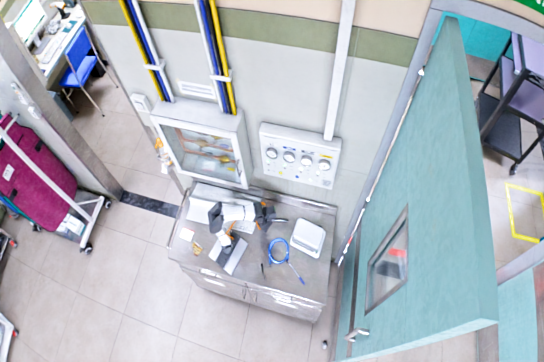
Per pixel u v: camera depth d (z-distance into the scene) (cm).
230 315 245.3
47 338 237.5
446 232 62.7
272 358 229.9
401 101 107.0
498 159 299.0
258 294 197.4
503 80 259.1
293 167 149.4
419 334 68.3
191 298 252.3
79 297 254.2
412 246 83.6
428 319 64.7
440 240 65.2
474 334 227.5
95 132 337.7
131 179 306.8
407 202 94.3
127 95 149.0
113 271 264.4
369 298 134.1
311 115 126.2
